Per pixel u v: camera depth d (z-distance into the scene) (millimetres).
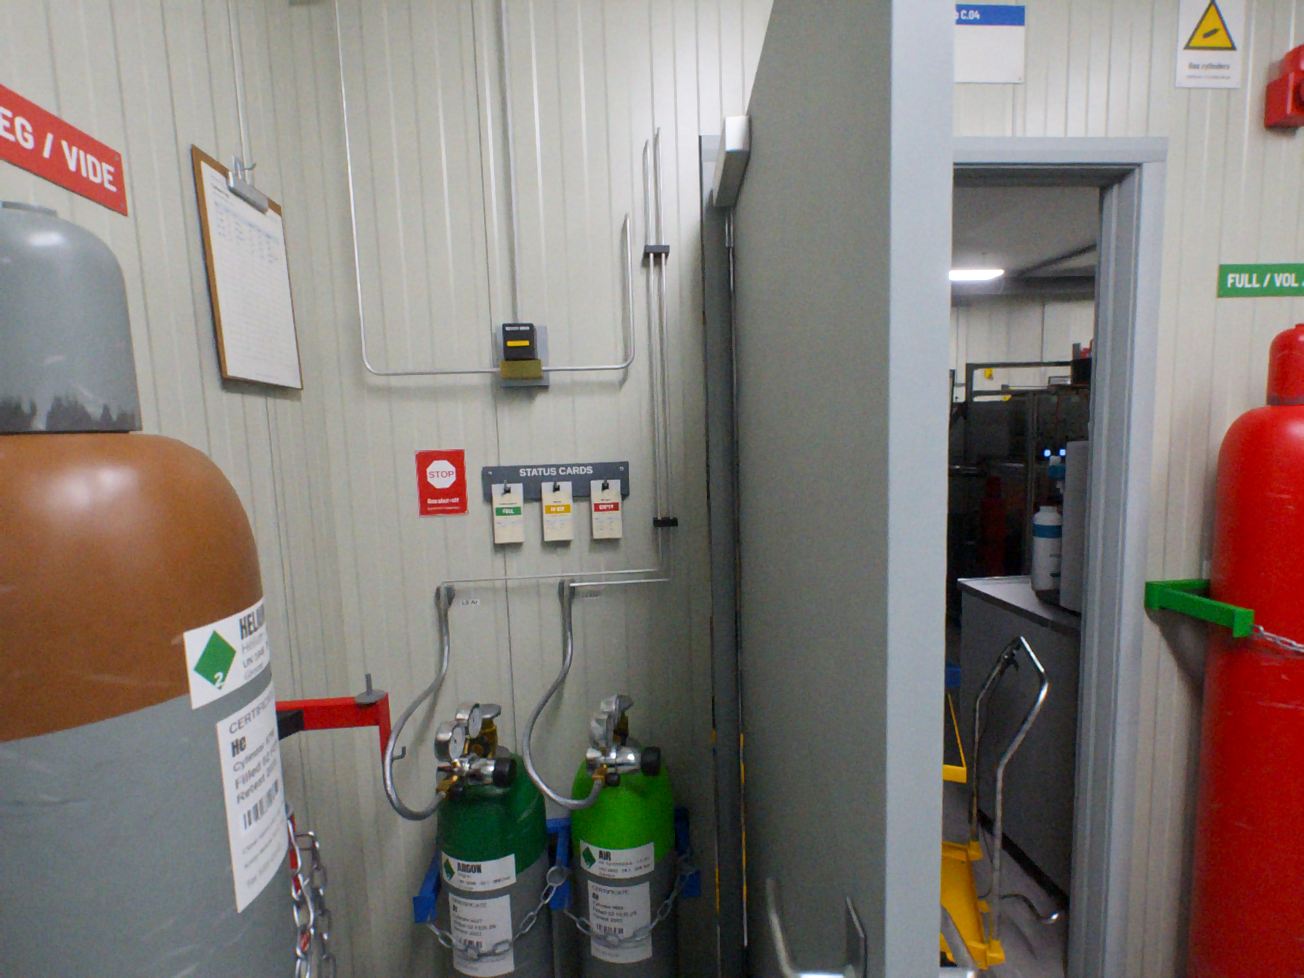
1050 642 1793
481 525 1259
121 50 722
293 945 529
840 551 526
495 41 1169
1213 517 1391
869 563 450
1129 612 1384
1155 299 1313
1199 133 1299
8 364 396
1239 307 1345
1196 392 1357
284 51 1110
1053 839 1815
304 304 1146
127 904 397
